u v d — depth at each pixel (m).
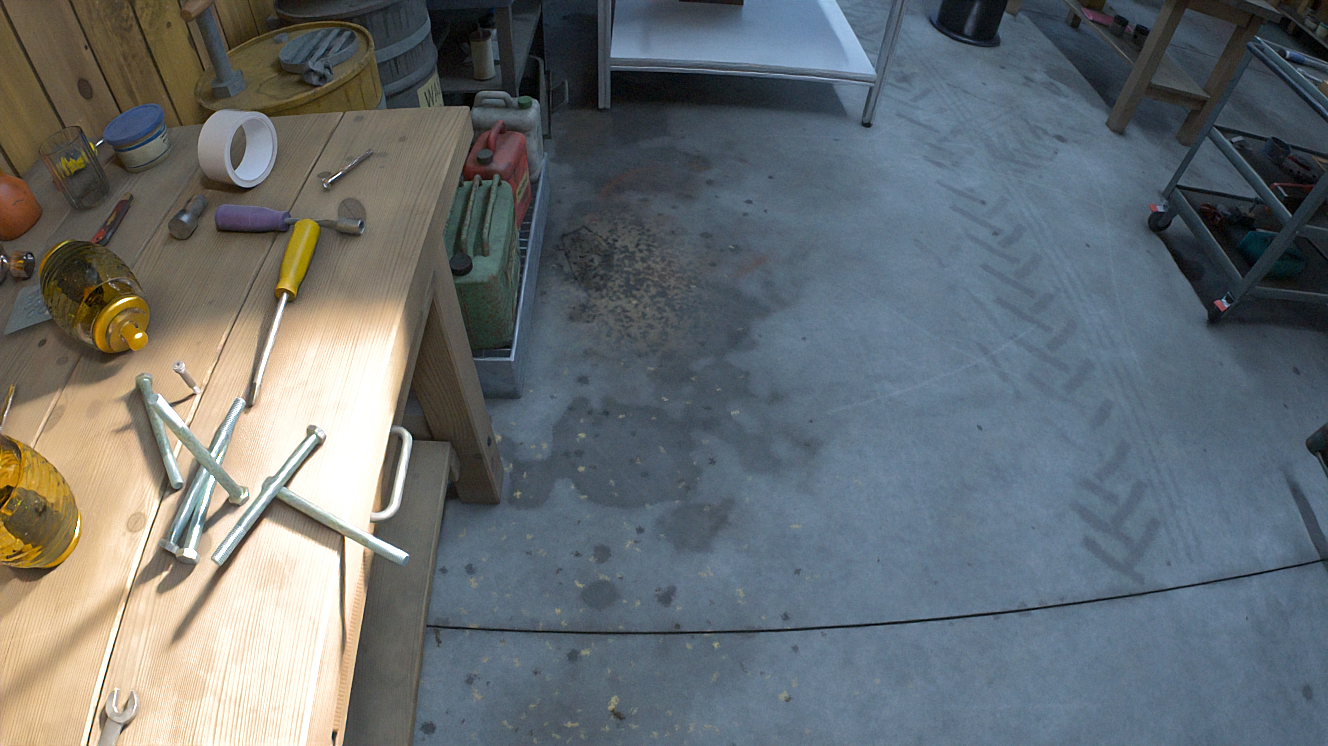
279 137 0.821
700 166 2.233
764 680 1.233
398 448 1.202
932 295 1.910
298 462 0.508
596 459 1.526
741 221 2.063
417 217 0.720
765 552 1.403
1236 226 1.994
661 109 2.455
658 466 1.523
